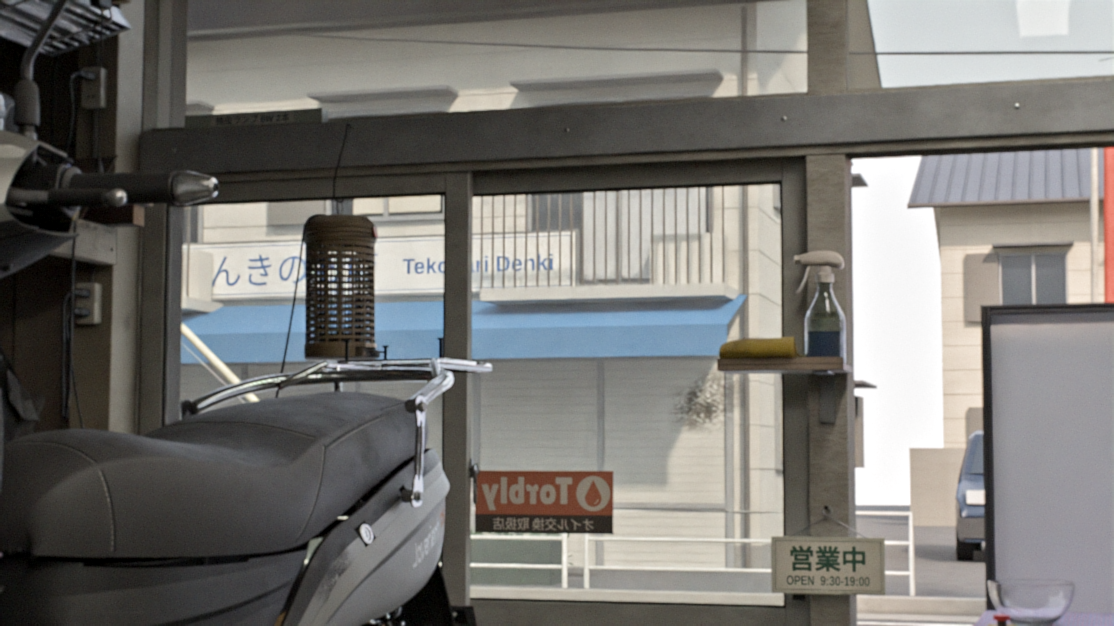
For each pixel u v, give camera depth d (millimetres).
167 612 2003
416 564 2475
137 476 2005
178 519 2033
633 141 3580
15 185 1779
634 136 3580
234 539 2099
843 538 3384
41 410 3774
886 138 3437
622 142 3586
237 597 2094
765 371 3387
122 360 3807
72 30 3643
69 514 1941
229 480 2108
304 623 2192
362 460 2378
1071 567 5268
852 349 3525
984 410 5353
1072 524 5278
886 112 3442
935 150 3465
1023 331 5366
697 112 3548
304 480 2231
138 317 3879
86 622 1943
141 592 1983
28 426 3756
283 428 2315
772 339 3348
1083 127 3336
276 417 2354
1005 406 5364
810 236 3479
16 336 3957
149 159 3885
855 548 3375
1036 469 5322
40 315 3945
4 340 3961
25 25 3648
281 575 2172
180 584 2025
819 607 3415
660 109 3570
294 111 3804
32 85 1774
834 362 3314
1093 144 3382
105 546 1963
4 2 3446
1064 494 5291
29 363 3942
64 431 2050
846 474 3422
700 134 3542
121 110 3825
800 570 3401
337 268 3571
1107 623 4890
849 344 3476
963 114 3400
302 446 2277
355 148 3750
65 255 3593
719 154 3541
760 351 3342
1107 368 5284
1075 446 5293
